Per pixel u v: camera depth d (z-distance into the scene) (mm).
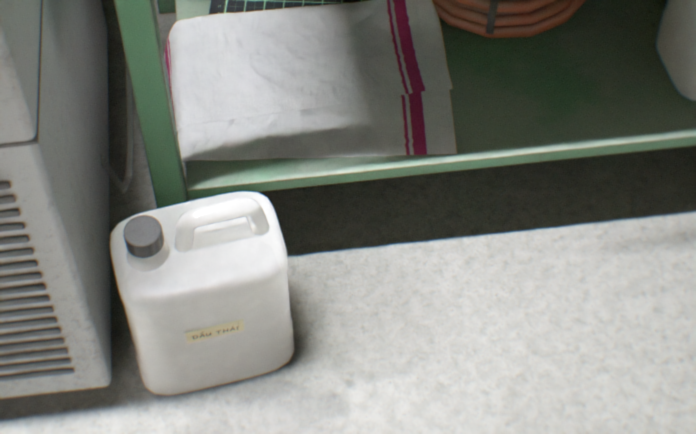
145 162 1770
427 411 1513
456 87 1596
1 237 1259
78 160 1418
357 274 1639
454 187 1720
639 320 1578
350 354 1566
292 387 1541
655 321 1576
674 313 1582
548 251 1648
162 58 1346
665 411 1499
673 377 1527
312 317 1601
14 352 1424
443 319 1591
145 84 1354
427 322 1590
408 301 1610
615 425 1491
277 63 1629
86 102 1541
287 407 1524
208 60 1637
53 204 1230
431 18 1649
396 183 1728
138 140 1796
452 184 1723
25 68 1135
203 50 1648
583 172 1726
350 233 1680
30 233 1259
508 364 1548
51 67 1289
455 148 1534
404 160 1527
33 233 1259
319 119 1571
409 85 1597
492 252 1651
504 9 1616
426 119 1563
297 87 1601
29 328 1390
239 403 1530
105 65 1796
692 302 1591
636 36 1638
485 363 1550
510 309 1596
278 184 1523
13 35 1092
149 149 1437
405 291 1619
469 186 1720
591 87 1586
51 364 1444
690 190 1699
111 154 1782
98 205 1554
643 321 1577
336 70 1617
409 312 1600
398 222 1687
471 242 1662
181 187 1496
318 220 1695
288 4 1698
